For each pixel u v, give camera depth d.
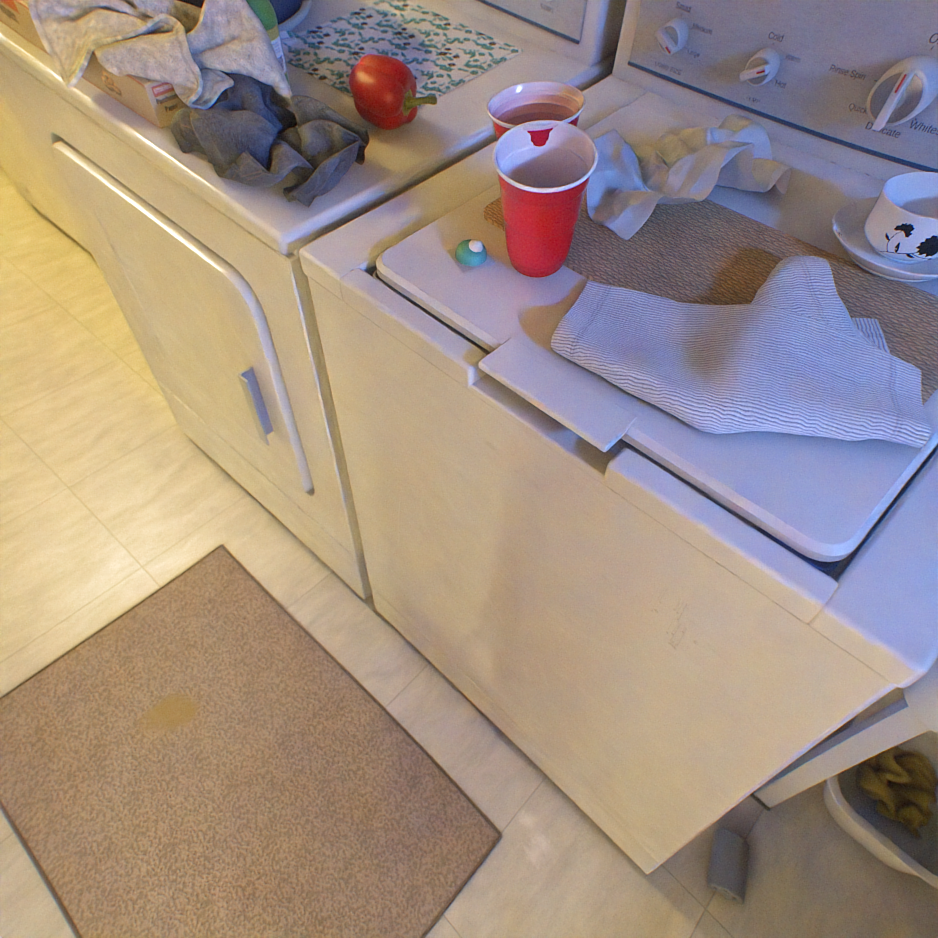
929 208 0.756
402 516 1.038
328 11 1.132
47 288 2.112
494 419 0.696
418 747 1.335
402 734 1.346
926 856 1.266
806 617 0.545
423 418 0.804
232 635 1.459
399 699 1.393
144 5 0.910
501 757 1.332
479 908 1.193
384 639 1.467
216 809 1.266
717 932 1.189
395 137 0.921
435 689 1.406
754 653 0.622
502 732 1.359
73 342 1.981
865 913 1.219
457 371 0.689
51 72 0.974
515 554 0.842
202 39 0.867
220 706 1.372
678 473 0.599
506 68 1.040
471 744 1.345
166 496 1.676
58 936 1.183
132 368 1.927
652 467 0.602
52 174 1.235
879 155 0.857
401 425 0.856
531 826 1.265
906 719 0.908
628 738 0.923
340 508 1.230
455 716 1.375
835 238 0.782
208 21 0.869
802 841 1.269
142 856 1.227
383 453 0.948
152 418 1.822
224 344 1.109
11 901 1.211
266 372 1.043
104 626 1.471
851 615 0.523
